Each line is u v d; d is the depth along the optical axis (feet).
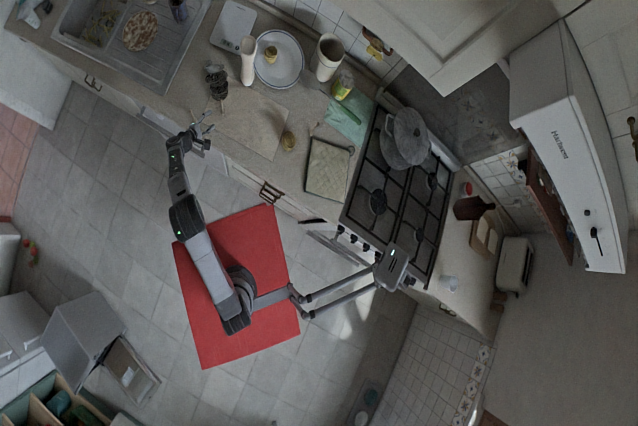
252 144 3.389
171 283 6.197
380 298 6.327
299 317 6.250
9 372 3.642
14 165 6.172
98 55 3.388
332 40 3.107
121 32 3.435
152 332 6.127
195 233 2.038
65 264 6.118
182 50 3.422
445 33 1.236
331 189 3.368
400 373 5.889
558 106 0.589
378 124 3.520
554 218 1.976
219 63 3.440
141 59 3.423
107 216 6.214
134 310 6.136
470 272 3.432
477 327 3.397
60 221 6.162
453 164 3.374
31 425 4.294
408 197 3.489
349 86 3.137
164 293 6.181
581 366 1.353
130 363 5.581
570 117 0.551
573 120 0.541
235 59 3.449
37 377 4.779
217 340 3.838
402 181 3.496
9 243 5.620
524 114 0.810
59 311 4.255
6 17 3.350
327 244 5.699
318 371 6.202
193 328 3.835
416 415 4.674
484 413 3.052
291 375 6.180
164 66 3.427
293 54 3.448
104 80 3.386
